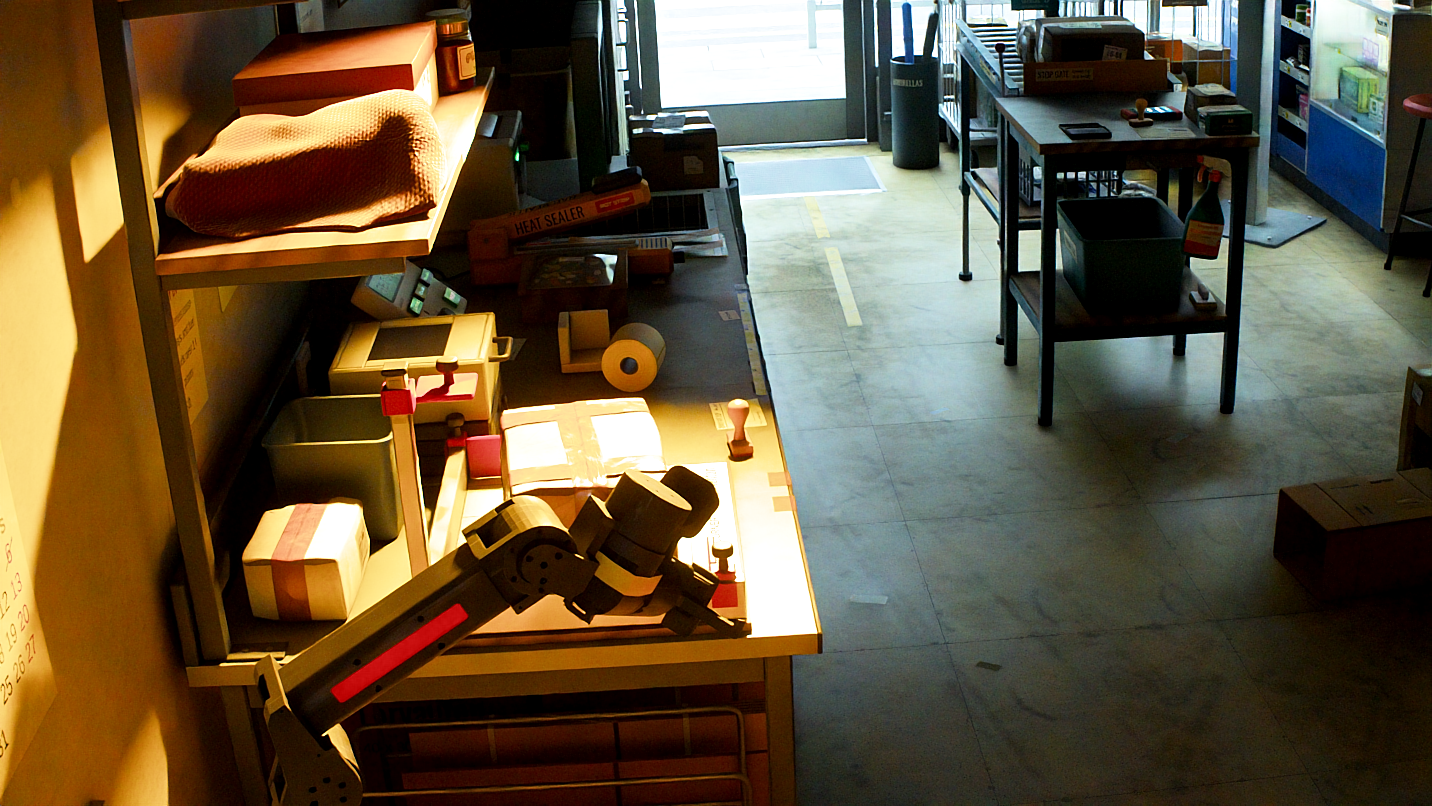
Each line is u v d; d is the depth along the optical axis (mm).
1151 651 3546
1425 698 3286
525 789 2178
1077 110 4680
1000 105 4798
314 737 1310
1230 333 4593
